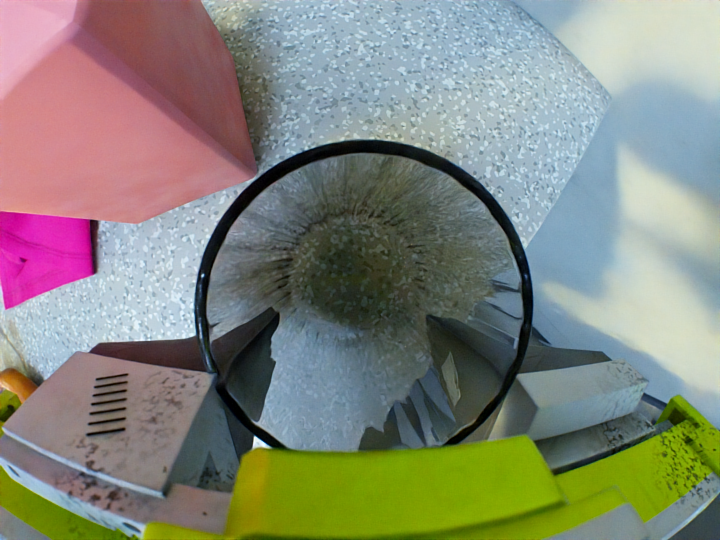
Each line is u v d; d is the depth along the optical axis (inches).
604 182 9.54
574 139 6.23
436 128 6.02
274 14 5.61
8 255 4.65
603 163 8.83
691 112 4.41
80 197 3.19
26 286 5.49
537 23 5.98
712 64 2.98
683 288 9.35
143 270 5.82
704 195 5.71
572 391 2.10
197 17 3.30
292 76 5.76
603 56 5.49
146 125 2.50
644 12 3.51
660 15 3.24
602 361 2.63
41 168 2.08
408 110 5.96
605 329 20.39
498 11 5.91
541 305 29.08
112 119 2.11
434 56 5.91
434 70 5.93
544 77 6.09
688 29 2.90
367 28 5.78
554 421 2.04
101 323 5.80
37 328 5.65
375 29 5.79
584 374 2.30
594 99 6.21
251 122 5.78
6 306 5.44
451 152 6.07
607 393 2.02
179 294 5.90
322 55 5.77
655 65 4.39
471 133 6.07
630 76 5.29
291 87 5.78
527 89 6.08
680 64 3.75
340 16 5.72
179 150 3.37
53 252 5.06
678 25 3.05
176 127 2.82
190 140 3.24
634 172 7.85
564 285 20.60
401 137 5.99
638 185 8.11
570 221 13.66
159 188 4.29
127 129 2.39
